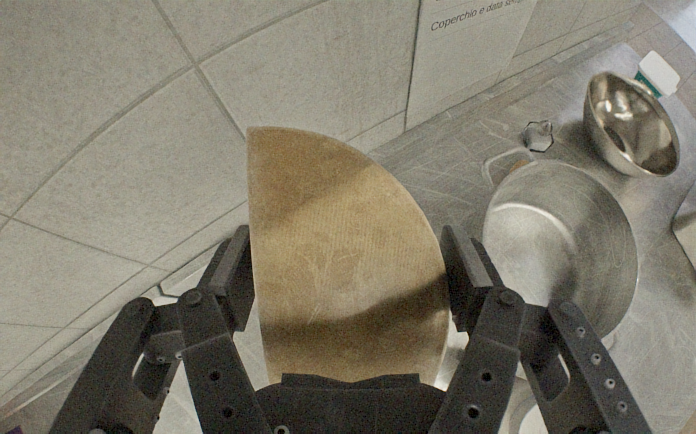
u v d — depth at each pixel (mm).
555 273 395
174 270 403
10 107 110
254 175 104
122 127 181
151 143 210
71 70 124
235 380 55
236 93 221
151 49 149
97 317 372
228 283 87
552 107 485
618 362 344
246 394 52
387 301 102
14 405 366
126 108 171
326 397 58
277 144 106
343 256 102
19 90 108
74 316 330
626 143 444
